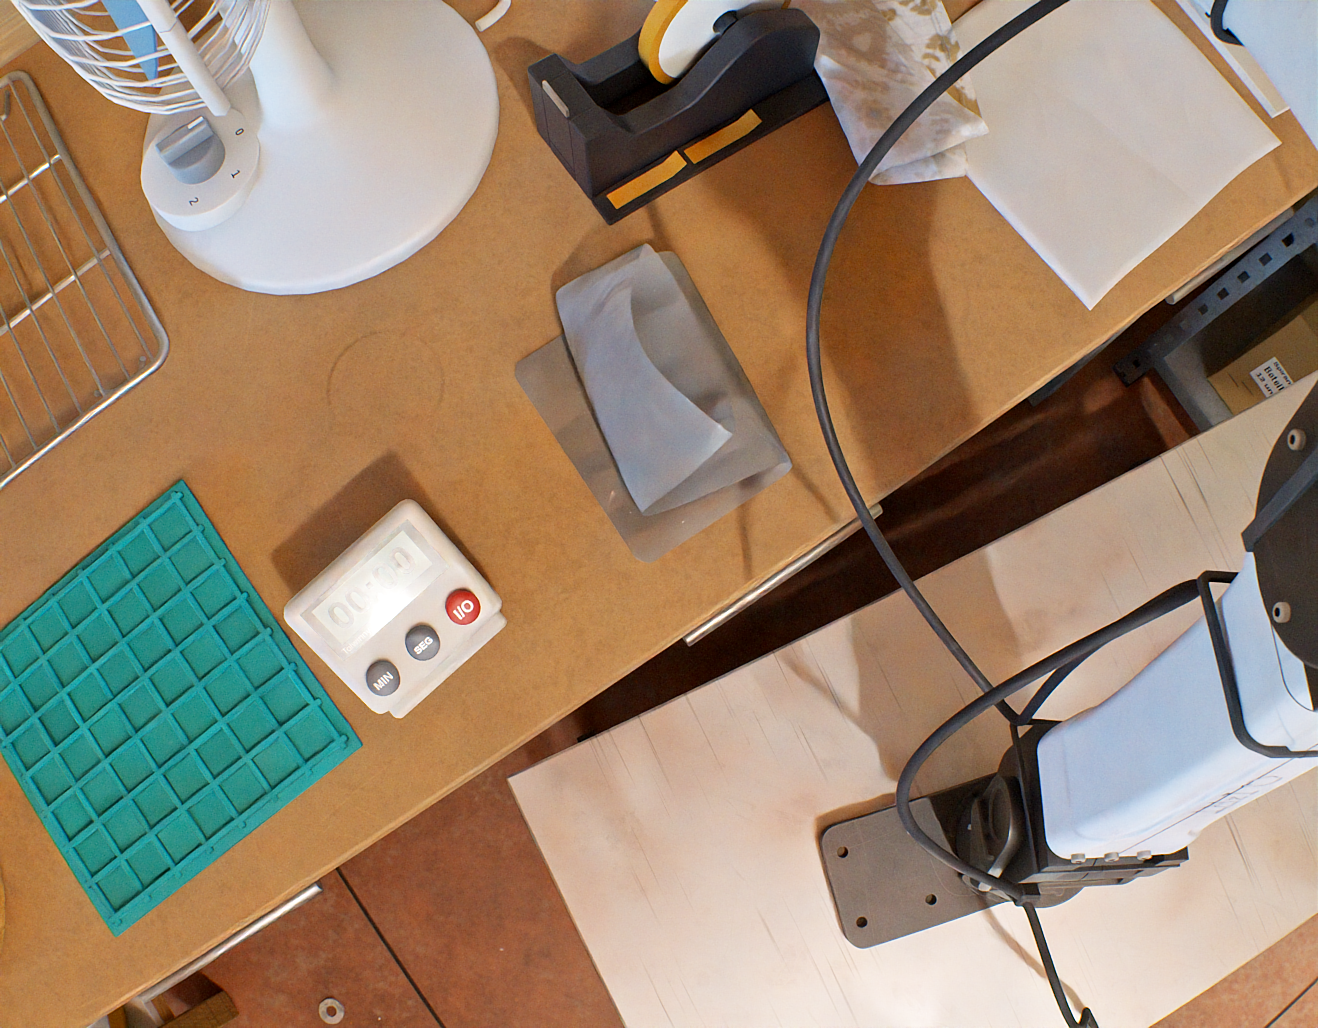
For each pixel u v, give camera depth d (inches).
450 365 20.97
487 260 21.40
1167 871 21.75
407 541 18.57
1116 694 14.66
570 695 19.79
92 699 19.52
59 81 22.32
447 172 21.02
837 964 21.39
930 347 21.14
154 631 19.79
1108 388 56.24
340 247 20.67
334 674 19.81
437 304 21.21
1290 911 21.55
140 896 18.71
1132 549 23.11
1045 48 22.54
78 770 19.25
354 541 20.29
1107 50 22.59
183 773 19.29
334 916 50.67
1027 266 21.53
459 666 19.73
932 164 21.55
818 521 20.45
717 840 21.87
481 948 50.50
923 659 22.61
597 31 22.50
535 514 20.42
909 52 21.97
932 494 54.99
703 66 20.06
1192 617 22.83
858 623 22.75
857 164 21.91
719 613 23.36
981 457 55.40
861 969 21.37
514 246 21.46
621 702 52.87
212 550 20.01
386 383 20.89
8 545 20.20
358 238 20.69
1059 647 22.68
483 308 21.20
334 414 20.76
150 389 20.84
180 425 20.70
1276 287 52.58
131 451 20.59
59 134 21.18
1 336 21.07
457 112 21.19
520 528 20.37
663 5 18.50
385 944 50.48
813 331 15.13
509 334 21.10
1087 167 21.95
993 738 22.30
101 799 19.16
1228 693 11.11
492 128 21.43
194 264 21.03
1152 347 52.00
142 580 19.91
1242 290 43.01
